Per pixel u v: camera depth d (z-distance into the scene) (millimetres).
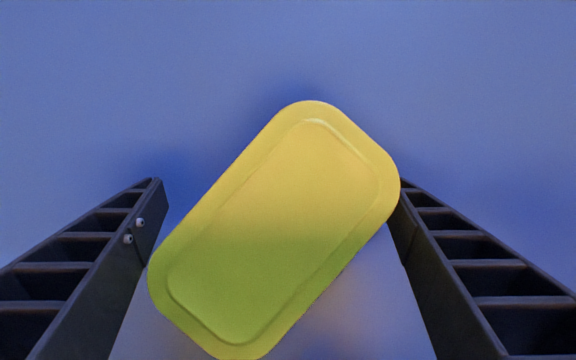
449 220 105
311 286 108
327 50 156
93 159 154
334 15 155
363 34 156
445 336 82
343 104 156
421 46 157
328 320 159
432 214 104
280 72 155
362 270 159
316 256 108
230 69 154
